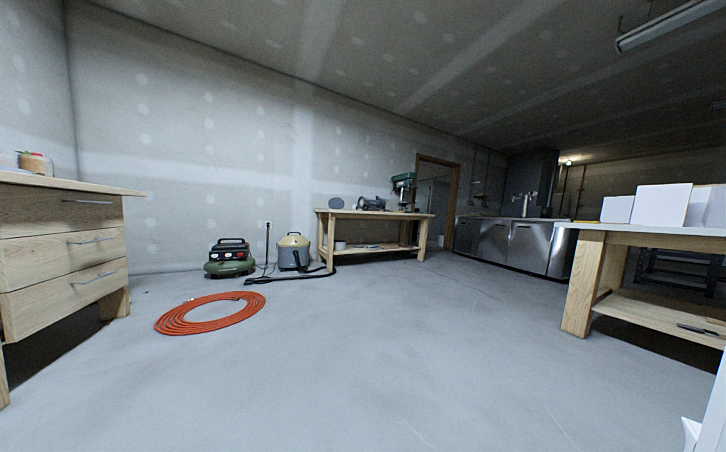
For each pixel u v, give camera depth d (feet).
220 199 5.976
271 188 6.619
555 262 5.921
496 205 13.609
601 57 5.271
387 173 8.832
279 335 2.969
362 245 7.953
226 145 5.875
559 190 16.315
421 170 16.311
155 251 5.417
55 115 4.076
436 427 1.757
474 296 4.768
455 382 2.247
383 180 8.776
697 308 3.278
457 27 4.603
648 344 3.116
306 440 1.617
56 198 2.124
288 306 3.889
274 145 6.495
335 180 7.682
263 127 6.277
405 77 6.329
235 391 2.027
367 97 7.491
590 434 1.750
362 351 2.695
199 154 5.602
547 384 2.271
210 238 5.981
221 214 6.037
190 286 4.681
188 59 5.240
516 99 7.244
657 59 5.263
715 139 9.836
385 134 8.515
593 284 3.093
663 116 7.971
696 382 2.388
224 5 4.318
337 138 7.502
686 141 10.198
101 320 3.152
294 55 5.620
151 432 1.629
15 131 3.437
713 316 3.003
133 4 4.375
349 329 3.196
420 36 4.870
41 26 3.810
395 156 8.923
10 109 3.368
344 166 7.788
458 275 6.471
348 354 2.626
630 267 8.768
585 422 1.854
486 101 7.440
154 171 5.203
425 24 4.562
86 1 4.337
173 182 5.412
